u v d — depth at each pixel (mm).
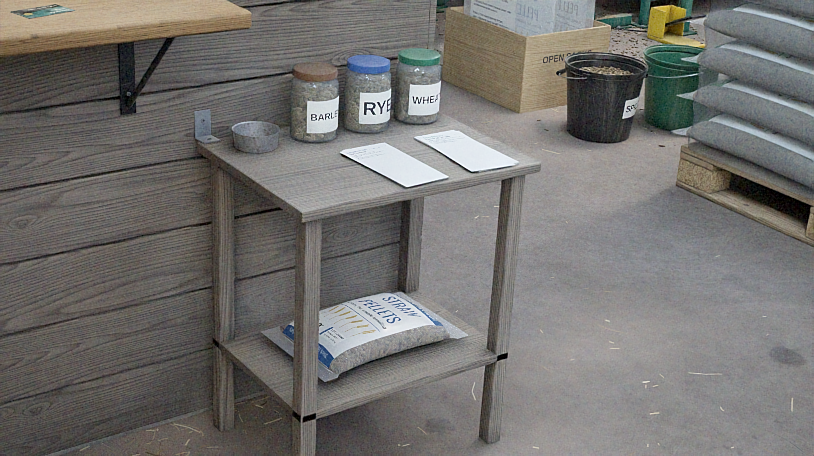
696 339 3151
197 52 2376
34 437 2468
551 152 4389
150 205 2435
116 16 1991
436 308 2751
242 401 2765
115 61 2284
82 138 2300
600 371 2975
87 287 2418
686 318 3257
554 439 2691
